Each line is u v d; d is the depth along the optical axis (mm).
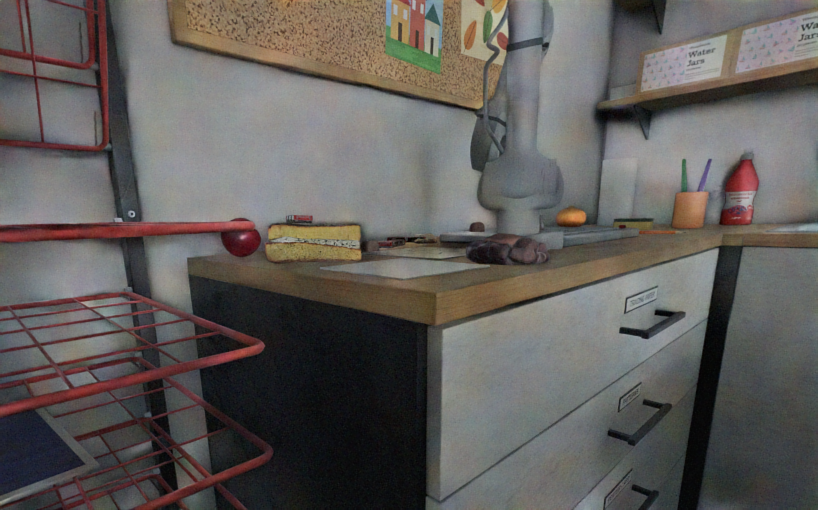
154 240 714
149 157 690
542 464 565
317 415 529
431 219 1153
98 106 636
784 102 1381
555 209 1592
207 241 772
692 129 1549
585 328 587
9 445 416
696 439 1168
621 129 1704
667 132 1601
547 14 742
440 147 1133
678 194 1296
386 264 551
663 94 1429
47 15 585
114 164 624
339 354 476
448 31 1055
